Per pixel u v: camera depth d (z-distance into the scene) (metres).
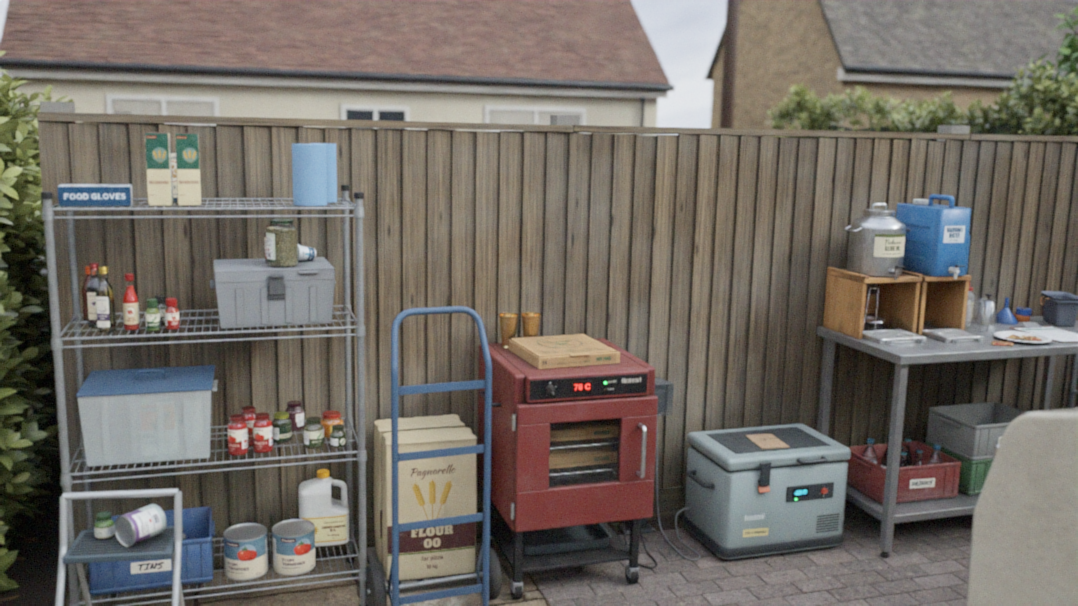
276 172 3.667
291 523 3.578
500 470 3.689
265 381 3.795
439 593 3.486
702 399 4.411
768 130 4.262
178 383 3.341
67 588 3.699
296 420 3.661
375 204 3.810
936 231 4.219
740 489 3.964
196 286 3.650
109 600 3.284
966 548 4.223
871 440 4.355
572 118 4.055
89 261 3.526
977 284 4.769
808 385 4.565
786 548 4.081
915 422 4.803
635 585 3.812
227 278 3.263
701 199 4.225
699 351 4.359
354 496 3.993
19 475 3.534
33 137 4.721
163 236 3.594
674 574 3.913
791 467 4.034
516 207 3.985
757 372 4.472
